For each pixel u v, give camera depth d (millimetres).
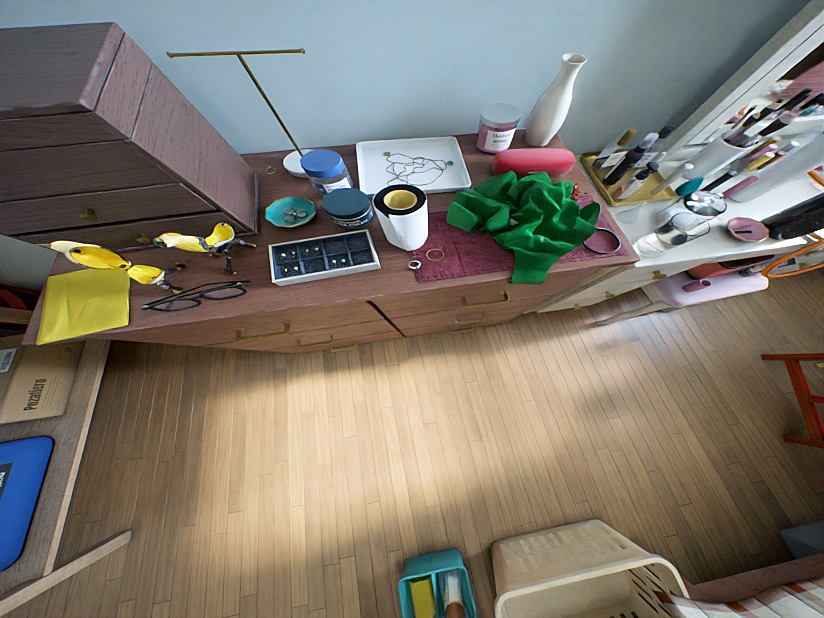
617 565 714
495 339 1235
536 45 435
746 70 472
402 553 913
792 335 1268
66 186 299
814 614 608
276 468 1009
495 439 1063
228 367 1161
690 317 1298
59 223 348
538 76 485
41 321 377
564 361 1198
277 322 515
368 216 446
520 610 857
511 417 1097
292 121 495
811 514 979
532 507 973
